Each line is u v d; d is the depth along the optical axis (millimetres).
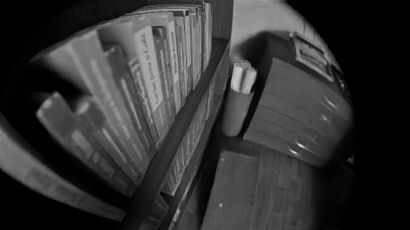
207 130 719
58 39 215
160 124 264
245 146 1247
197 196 1082
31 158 71
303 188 996
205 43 330
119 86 144
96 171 151
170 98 266
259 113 956
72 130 107
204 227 532
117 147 171
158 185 258
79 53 83
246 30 940
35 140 266
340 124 581
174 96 290
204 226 534
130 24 111
